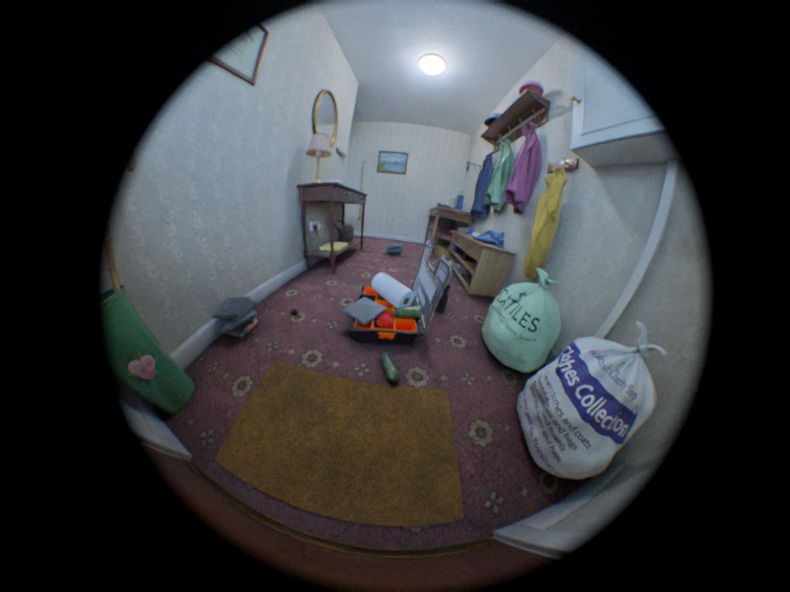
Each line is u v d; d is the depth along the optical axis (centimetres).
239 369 39.9
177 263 25.3
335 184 91.6
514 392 51.2
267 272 84.4
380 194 266.8
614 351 20.1
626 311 27.1
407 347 70.6
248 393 34.2
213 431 18.0
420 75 81.1
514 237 110.4
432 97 117.6
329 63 45.5
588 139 22.8
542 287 58.1
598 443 12.3
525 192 81.8
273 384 40.5
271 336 59.4
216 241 43.1
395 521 15.1
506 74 52.6
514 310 61.3
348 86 83.9
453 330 85.5
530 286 62.5
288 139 62.7
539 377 37.4
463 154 217.8
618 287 31.3
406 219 290.5
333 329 73.1
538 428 28.6
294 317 74.6
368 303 78.7
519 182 80.5
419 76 82.8
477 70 59.5
